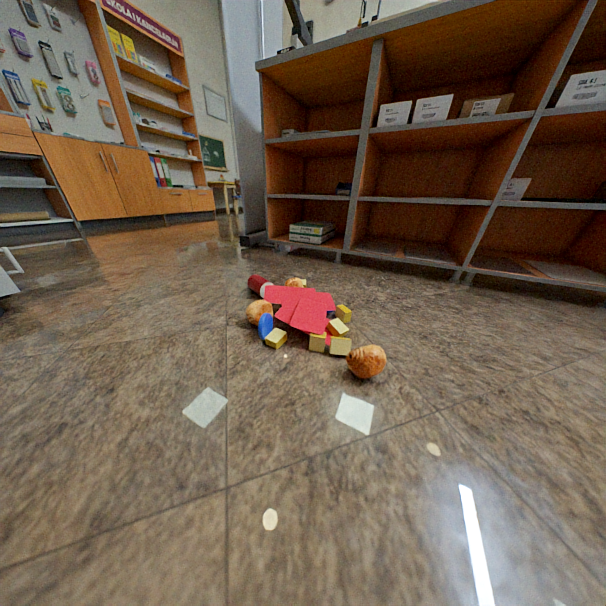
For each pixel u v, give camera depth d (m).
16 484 0.275
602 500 0.273
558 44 0.602
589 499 0.274
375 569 0.219
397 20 0.660
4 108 1.585
